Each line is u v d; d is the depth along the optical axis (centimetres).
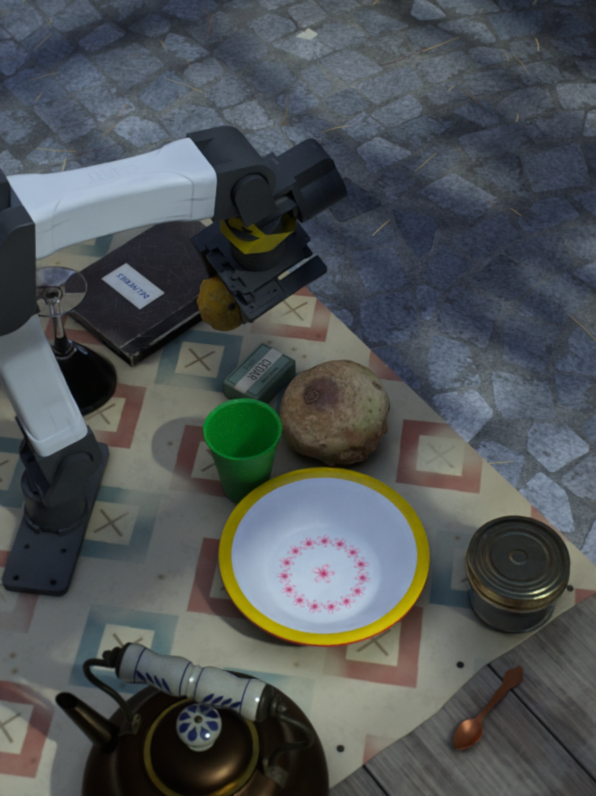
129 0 360.6
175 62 343.5
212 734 121.0
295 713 132.3
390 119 328.3
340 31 351.9
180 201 130.5
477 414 268.2
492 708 141.3
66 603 149.3
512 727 139.9
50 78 338.8
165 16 356.4
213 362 172.3
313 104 332.2
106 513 157.1
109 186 126.8
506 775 136.5
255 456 149.3
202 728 121.0
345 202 308.9
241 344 174.3
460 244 300.0
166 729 124.4
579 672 144.0
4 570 150.9
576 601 149.5
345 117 329.4
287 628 141.9
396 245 299.9
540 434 265.1
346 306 287.9
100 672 143.8
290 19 355.6
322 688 142.6
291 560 152.2
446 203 308.8
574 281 292.4
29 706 141.3
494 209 307.7
